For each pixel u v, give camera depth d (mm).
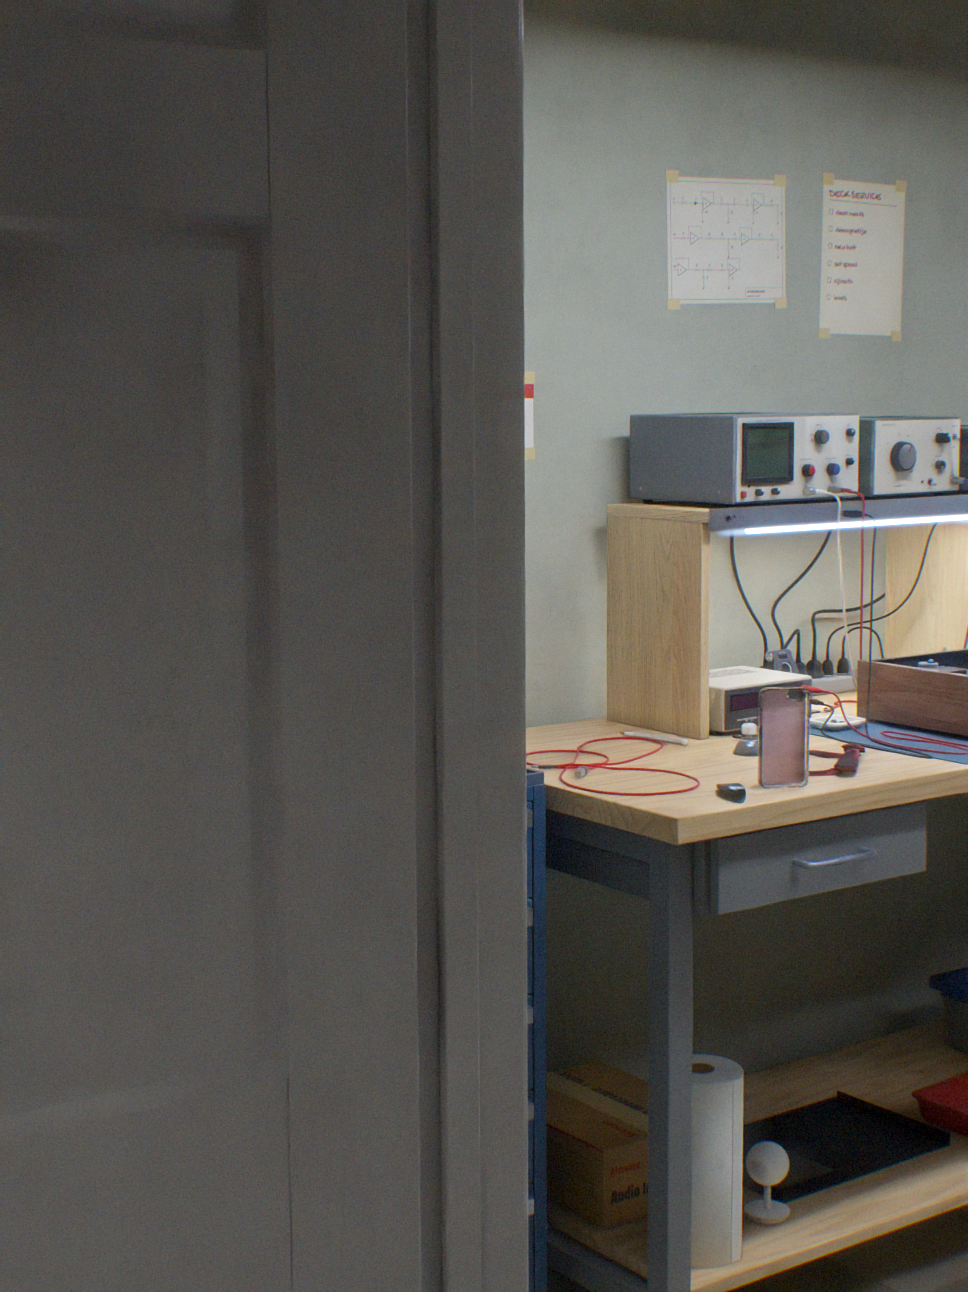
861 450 3348
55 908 1294
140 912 1328
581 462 3335
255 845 1378
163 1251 1363
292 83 1322
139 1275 1355
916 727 3264
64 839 1292
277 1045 1399
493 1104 1565
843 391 3679
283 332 1338
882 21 3638
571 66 3237
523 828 1560
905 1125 3375
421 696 1484
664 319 3408
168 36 1272
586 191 3281
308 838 1392
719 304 3478
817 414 3250
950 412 3855
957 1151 3274
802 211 3571
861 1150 3277
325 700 1387
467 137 1443
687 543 3159
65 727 1284
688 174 3406
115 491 1286
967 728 3130
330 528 1375
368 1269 1459
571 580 3348
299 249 1338
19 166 1226
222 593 1338
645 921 3527
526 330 3239
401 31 1364
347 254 1359
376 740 1414
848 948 3844
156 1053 1349
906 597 3603
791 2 3503
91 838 1303
